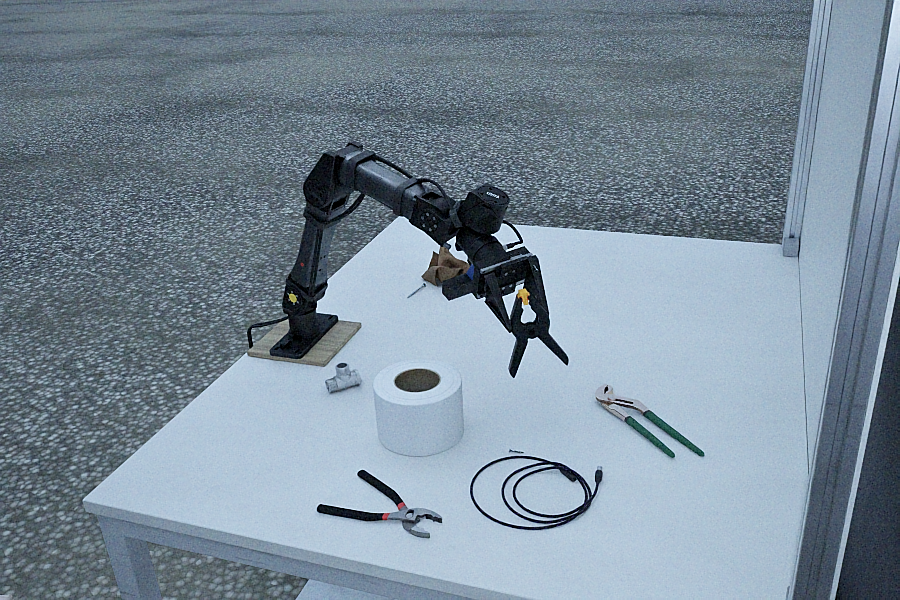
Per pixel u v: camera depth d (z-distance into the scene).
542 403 1.567
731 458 1.390
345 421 1.545
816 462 0.911
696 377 1.621
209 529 1.300
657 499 1.307
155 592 1.496
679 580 1.153
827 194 1.532
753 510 1.273
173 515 1.329
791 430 1.451
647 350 1.724
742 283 1.986
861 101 1.179
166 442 1.513
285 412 1.582
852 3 1.440
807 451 1.397
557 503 1.310
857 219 0.790
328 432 1.516
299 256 1.699
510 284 1.427
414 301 1.987
